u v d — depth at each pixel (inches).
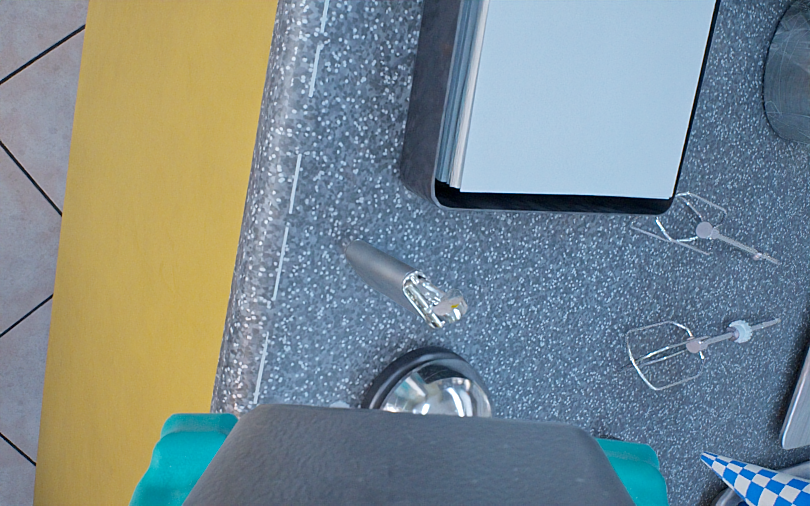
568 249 18.53
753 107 21.13
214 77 19.45
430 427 2.33
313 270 14.56
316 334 15.05
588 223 18.66
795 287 25.61
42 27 40.76
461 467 2.05
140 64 25.68
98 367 28.28
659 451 23.70
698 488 25.92
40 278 44.61
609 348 20.65
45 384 37.68
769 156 22.32
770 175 22.65
